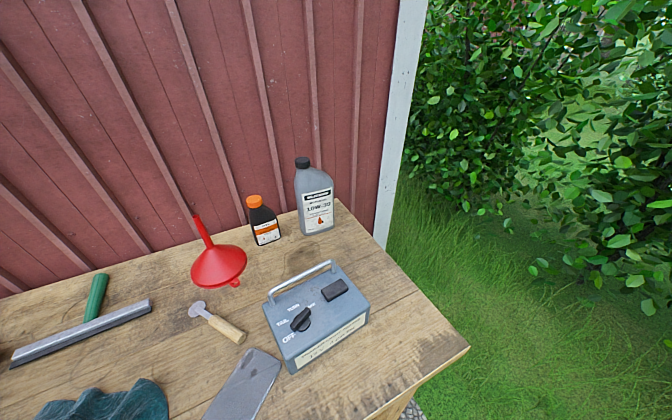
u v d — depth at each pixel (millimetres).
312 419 378
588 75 1148
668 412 1006
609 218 1110
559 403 1023
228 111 598
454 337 472
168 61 497
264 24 535
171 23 467
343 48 638
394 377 421
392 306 528
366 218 1086
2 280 567
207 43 509
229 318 512
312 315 436
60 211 557
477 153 1775
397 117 822
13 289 588
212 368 437
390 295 549
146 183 605
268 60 577
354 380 419
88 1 410
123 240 657
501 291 1483
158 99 524
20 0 380
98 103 485
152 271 615
